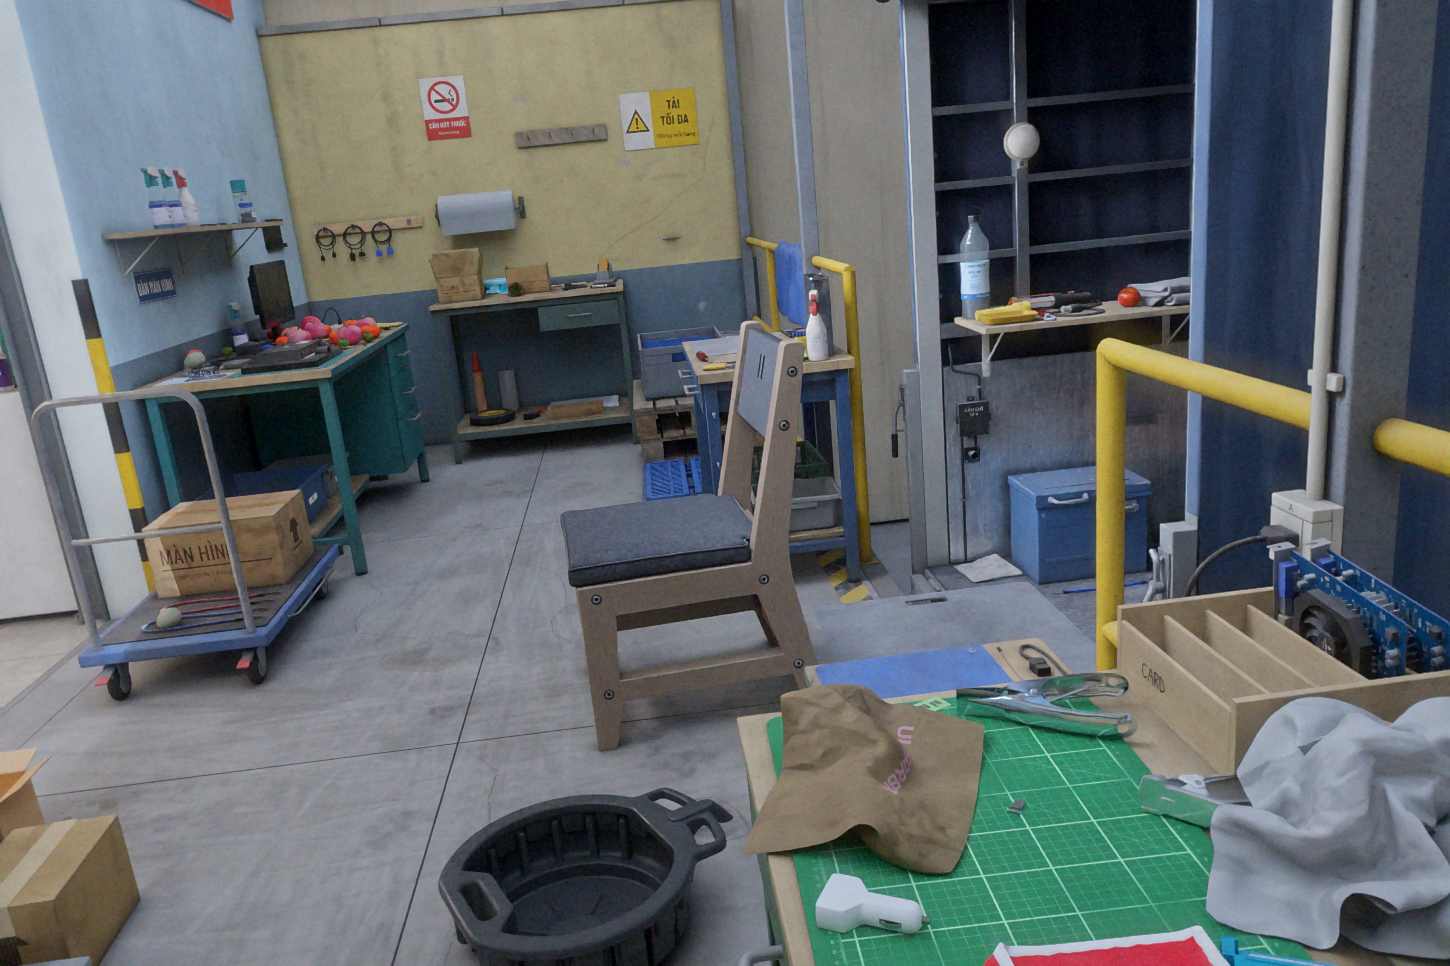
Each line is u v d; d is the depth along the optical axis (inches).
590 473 209.63
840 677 73.83
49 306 141.67
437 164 234.00
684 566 100.33
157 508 154.74
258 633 123.50
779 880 30.91
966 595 131.71
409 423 202.51
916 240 131.59
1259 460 69.39
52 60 139.60
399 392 197.08
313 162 231.63
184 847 93.73
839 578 141.92
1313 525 41.25
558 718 110.69
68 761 111.67
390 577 159.70
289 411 193.09
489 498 198.47
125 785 105.66
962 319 132.20
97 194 147.57
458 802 96.68
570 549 103.41
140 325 155.98
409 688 121.20
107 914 81.35
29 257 139.90
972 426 137.12
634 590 99.68
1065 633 118.56
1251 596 40.19
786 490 99.92
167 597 138.40
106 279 147.37
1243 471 69.48
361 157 232.24
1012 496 138.69
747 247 241.46
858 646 120.34
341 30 225.45
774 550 101.19
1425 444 38.09
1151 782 31.77
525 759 103.09
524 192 237.12
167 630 126.45
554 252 241.02
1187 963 25.91
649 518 109.02
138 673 132.92
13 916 74.28
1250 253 65.64
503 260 240.47
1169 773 34.32
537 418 233.53
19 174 137.24
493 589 150.39
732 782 95.61
